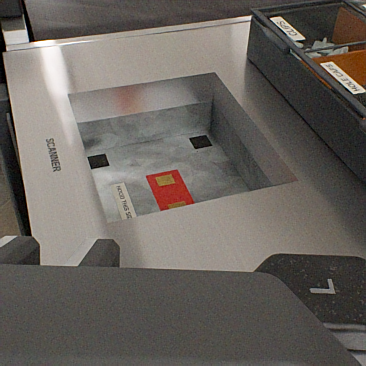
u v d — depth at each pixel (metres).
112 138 0.612
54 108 0.530
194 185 0.571
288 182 0.472
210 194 0.560
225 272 0.069
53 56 0.616
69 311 0.056
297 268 0.341
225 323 0.055
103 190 0.561
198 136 0.641
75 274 0.066
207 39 0.662
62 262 0.375
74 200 0.425
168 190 0.563
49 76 0.580
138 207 0.542
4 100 0.615
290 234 0.402
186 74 0.592
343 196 0.437
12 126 0.631
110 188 0.564
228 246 0.390
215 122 0.630
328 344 0.062
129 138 0.620
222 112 0.600
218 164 0.601
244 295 0.062
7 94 0.622
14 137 0.637
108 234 0.397
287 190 0.441
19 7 0.648
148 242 0.391
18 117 0.516
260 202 0.429
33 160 0.464
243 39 0.664
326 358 0.054
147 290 0.062
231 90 0.567
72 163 0.462
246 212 0.419
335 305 0.320
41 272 0.067
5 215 1.594
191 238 0.396
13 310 0.056
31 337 0.051
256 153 0.529
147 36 0.664
